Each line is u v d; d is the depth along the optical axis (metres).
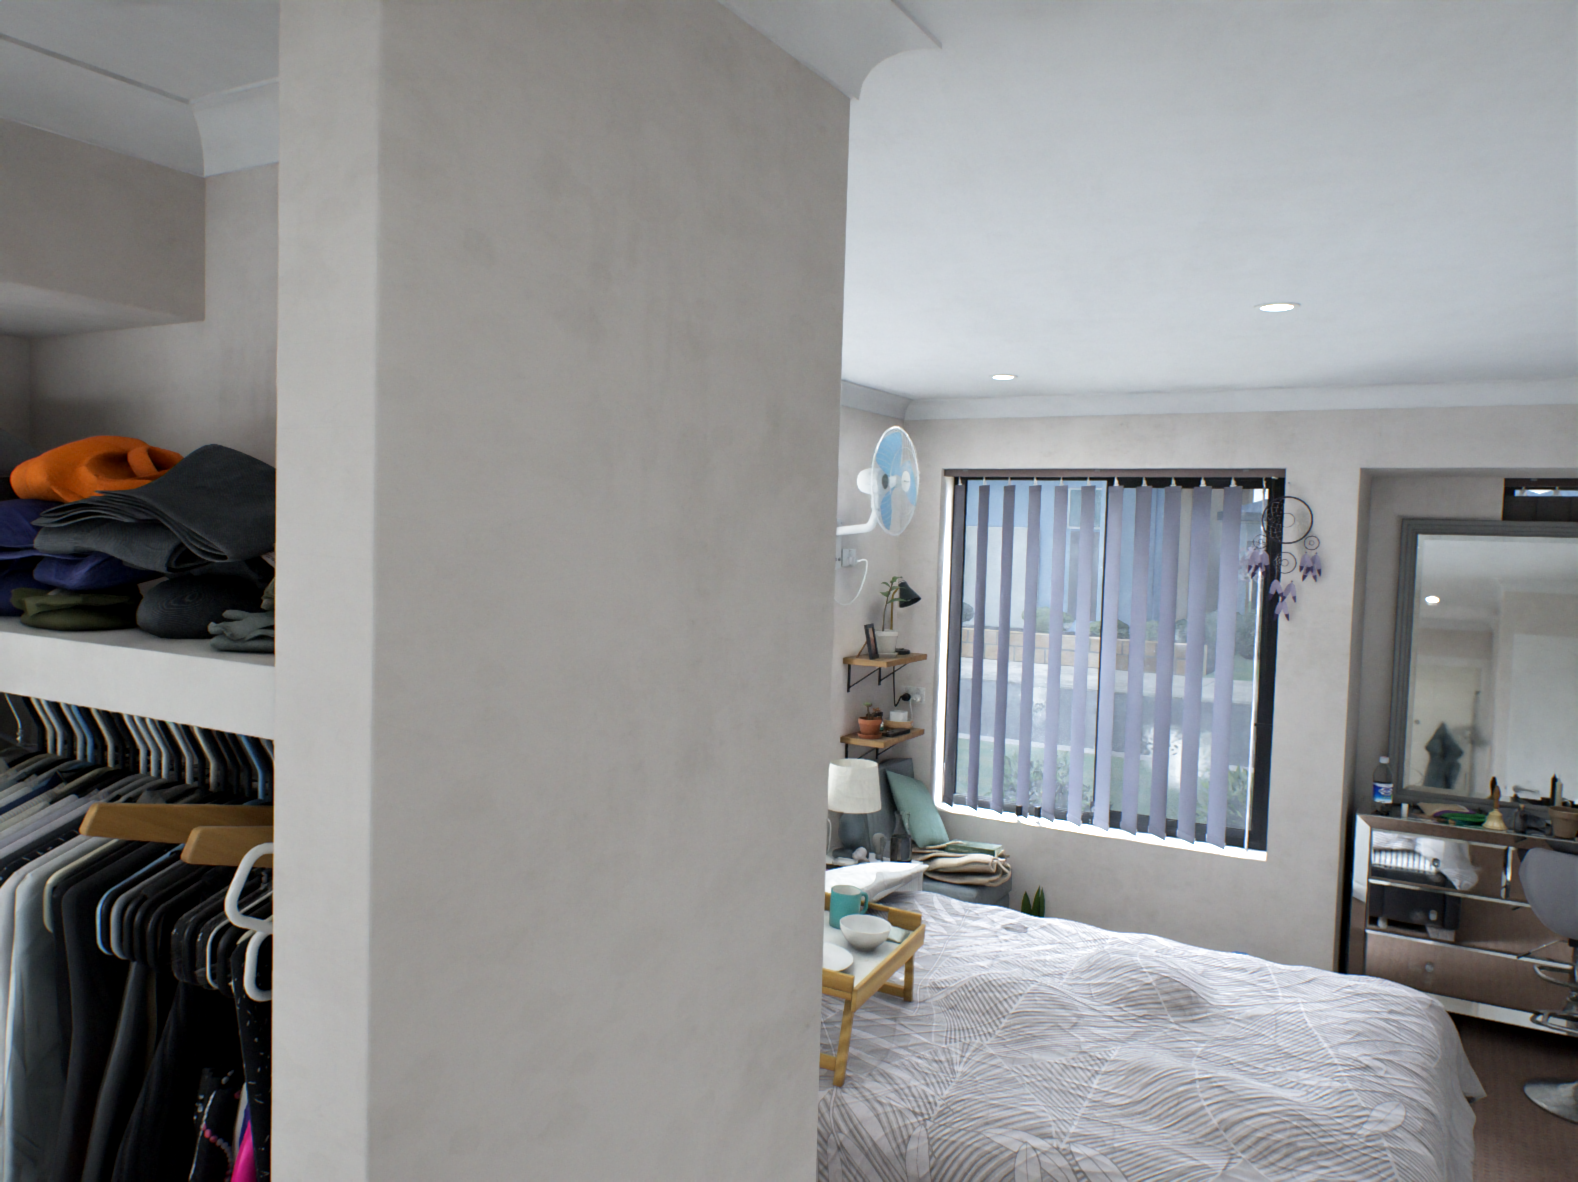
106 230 1.680
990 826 5.108
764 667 1.292
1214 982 3.304
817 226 1.343
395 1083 0.864
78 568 1.257
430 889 0.883
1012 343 3.592
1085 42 1.407
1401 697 4.763
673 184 1.101
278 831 0.884
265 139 1.710
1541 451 4.056
